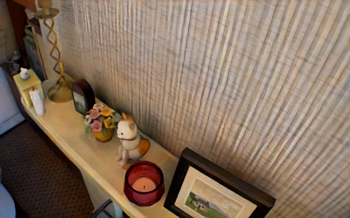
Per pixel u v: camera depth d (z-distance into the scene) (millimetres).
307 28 210
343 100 220
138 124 507
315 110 247
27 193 1502
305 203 321
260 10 231
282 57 243
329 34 199
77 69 564
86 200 1535
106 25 405
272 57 250
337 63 207
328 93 228
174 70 358
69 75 613
